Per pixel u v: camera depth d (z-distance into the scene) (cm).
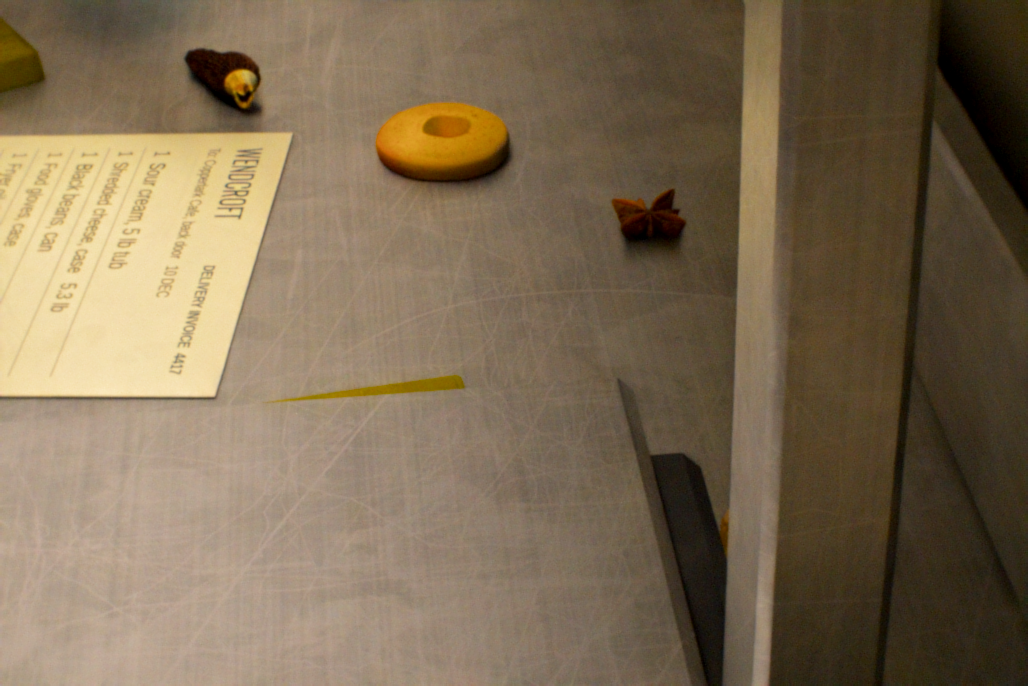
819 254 40.9
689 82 100.2
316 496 59.1
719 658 56.6
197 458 60.8
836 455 43.5
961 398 72.3
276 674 52.9
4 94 101.8
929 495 72.4
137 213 90.8
